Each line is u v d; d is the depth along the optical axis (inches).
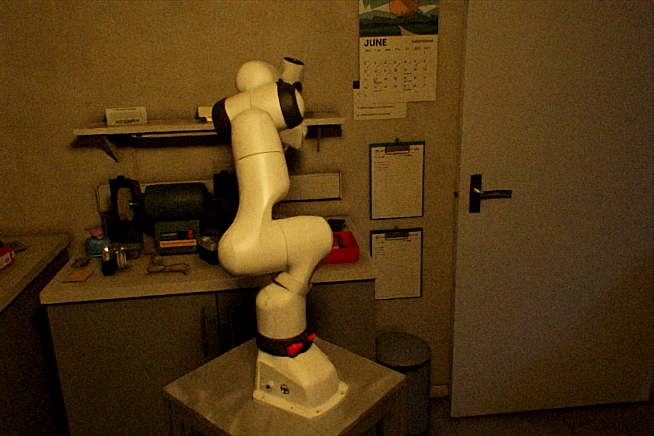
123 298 63.48
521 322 87.86
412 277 90.37
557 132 79.53
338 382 47.92
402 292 90.91
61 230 82.26
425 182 86.36
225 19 76.44
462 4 79.36
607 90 78.56
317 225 45.06
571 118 79.16
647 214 84.82
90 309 63.42
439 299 92.49
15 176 79.35
